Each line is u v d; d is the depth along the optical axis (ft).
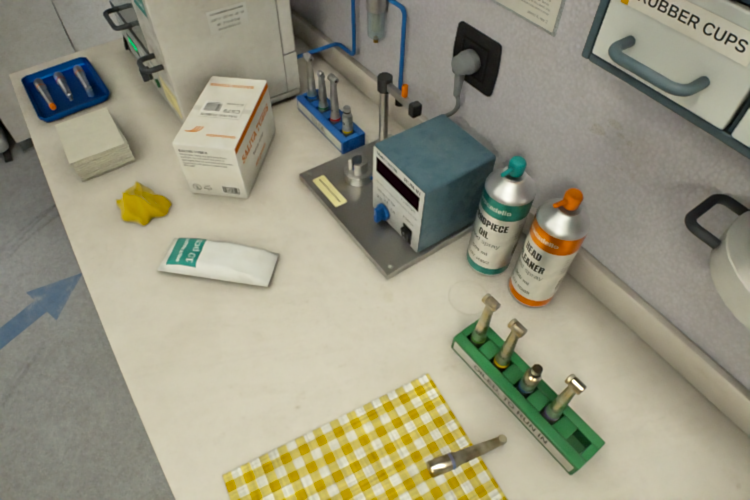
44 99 3.244
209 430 1.932
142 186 2.630
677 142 1.709
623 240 2.116
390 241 2.490
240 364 2.109
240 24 2.703
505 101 2.332
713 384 1.973
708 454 1.895
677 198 1.808
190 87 2.780
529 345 2.188
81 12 6.430
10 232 6.331
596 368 2.122
